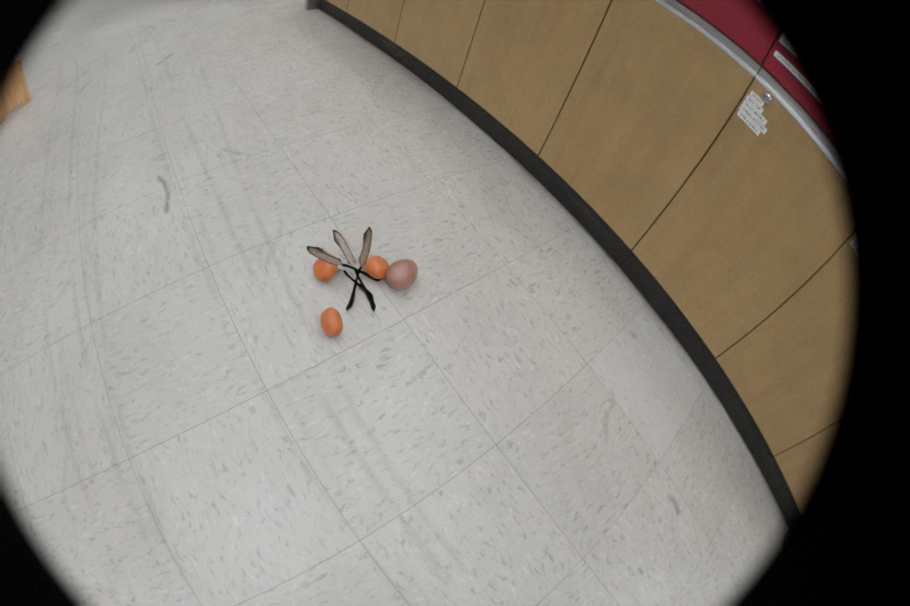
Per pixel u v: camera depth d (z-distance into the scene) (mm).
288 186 971
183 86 1166
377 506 615
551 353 853
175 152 972
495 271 950
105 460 530
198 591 456
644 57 692
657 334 955
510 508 649
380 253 910
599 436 760
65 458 500
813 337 542
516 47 971
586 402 801
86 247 749
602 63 791
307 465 630
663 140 753
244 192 934
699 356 907
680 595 552
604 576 583
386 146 1134
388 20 1332
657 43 646
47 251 713
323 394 708
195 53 1321
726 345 777
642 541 631
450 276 914
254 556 520
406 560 569
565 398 797
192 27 1484
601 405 803
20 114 973
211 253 819
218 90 1174
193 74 1220
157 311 716
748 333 713
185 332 709
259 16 1618
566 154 1009
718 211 698
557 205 1150
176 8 1650
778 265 597
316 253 782
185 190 903
